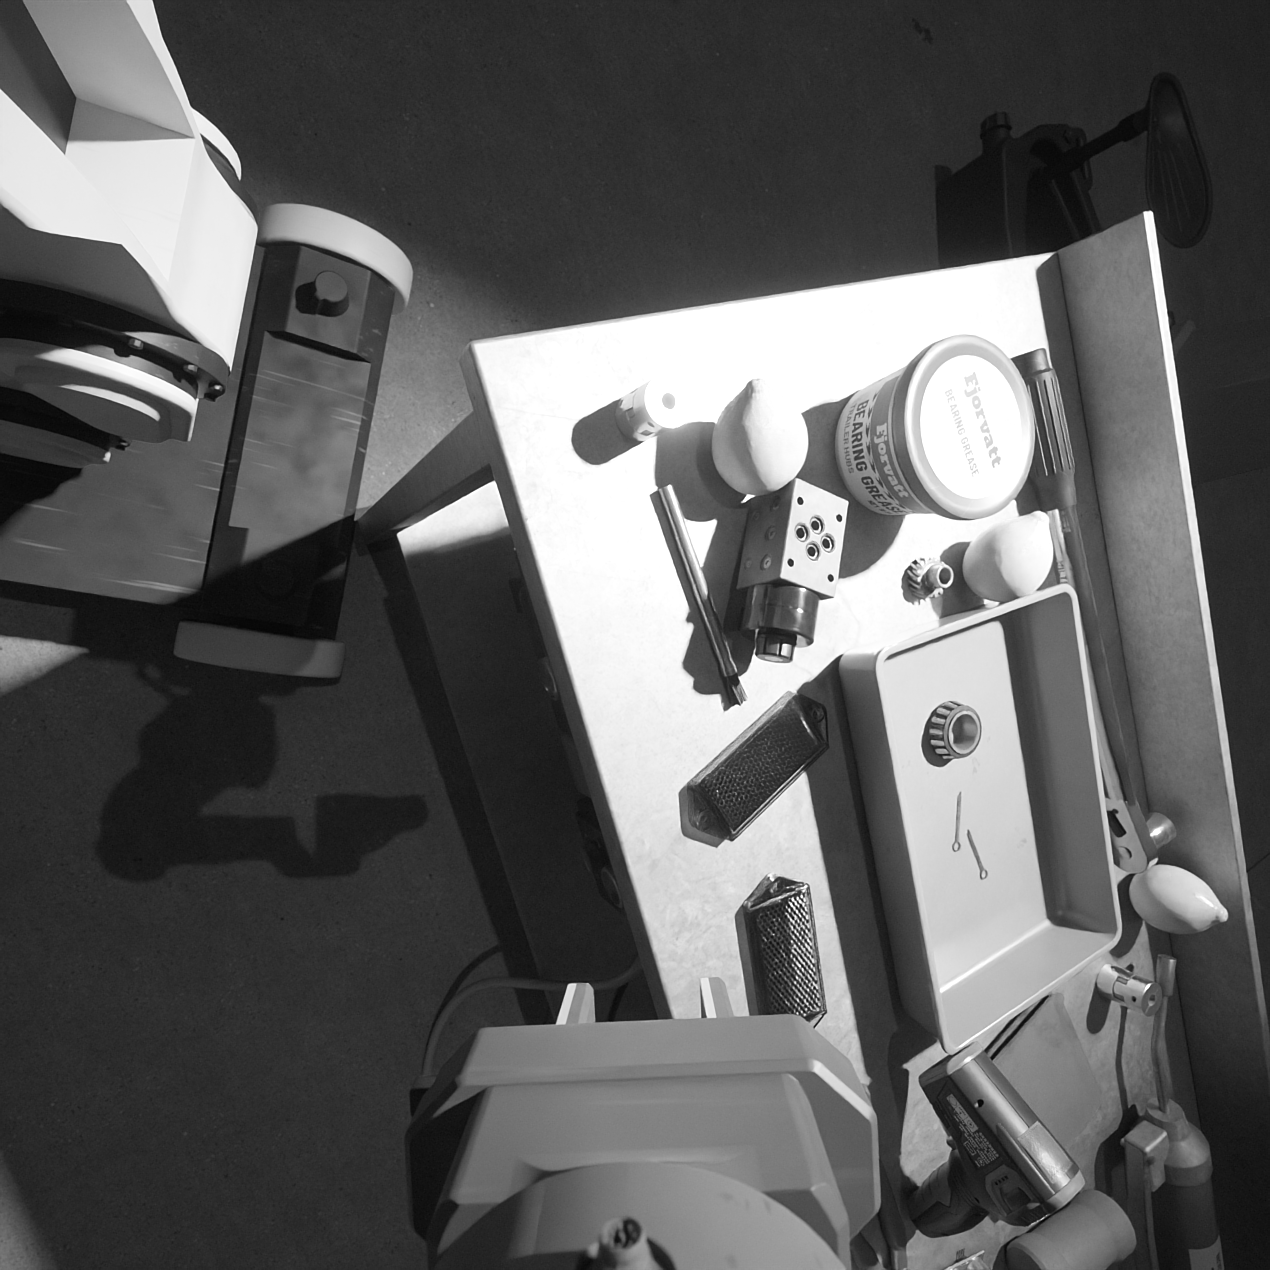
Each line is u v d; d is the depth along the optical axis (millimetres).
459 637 1000
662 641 479
